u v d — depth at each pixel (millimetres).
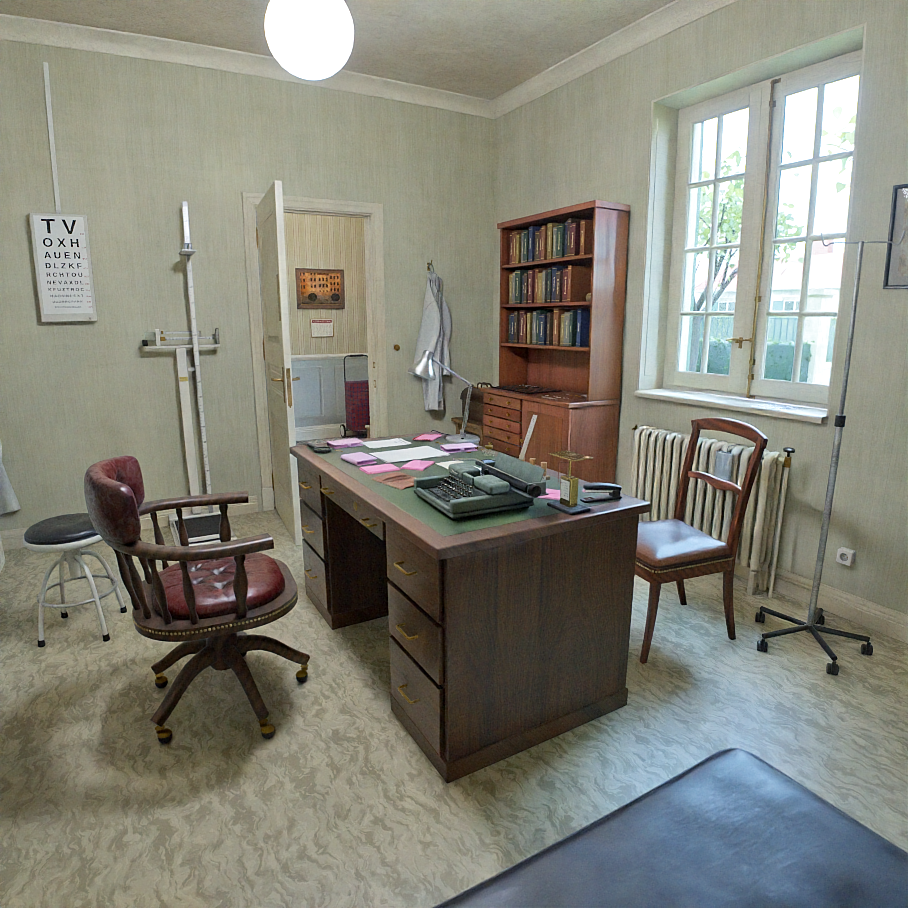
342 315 6837
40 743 1879
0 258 3264
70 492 3677
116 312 3620
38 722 1982
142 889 1382
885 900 602
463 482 1925
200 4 3010
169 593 1874
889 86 2286
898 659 2346
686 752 1865
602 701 2034
